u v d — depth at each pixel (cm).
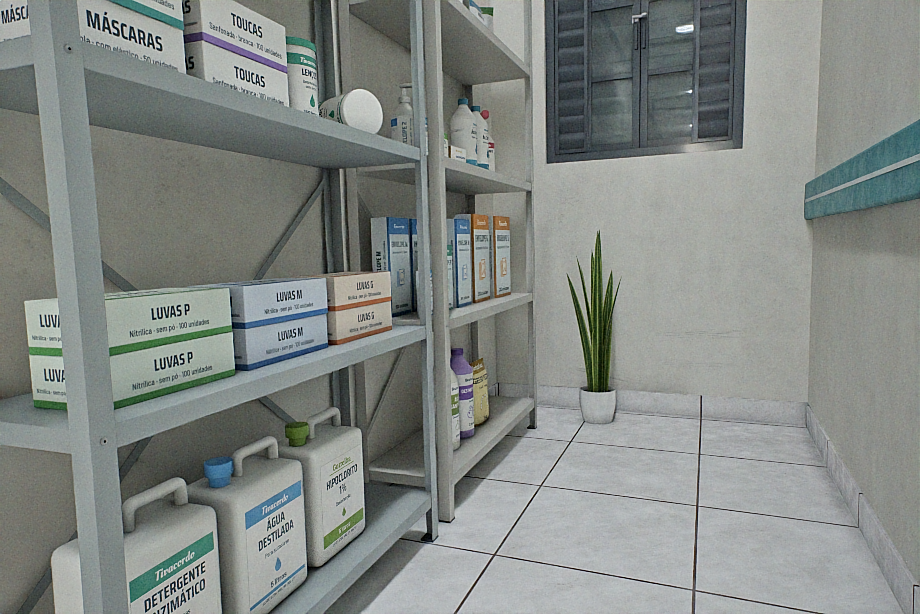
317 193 155.8
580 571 141.5
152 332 84.1
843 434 182.4
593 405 252.2
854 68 176.5
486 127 213.8
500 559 147.6
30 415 77.7
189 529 90.7
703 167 252.2
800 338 245.5
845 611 125.1
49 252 94.8
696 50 251.6
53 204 67.8
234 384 91.9
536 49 272.4
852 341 172.2
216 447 127.0
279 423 145.4
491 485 192.6
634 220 264.2
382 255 172.2
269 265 139.1
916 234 120.9
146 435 76.7
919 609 115.1
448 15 172.0
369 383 183.9
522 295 235.0
